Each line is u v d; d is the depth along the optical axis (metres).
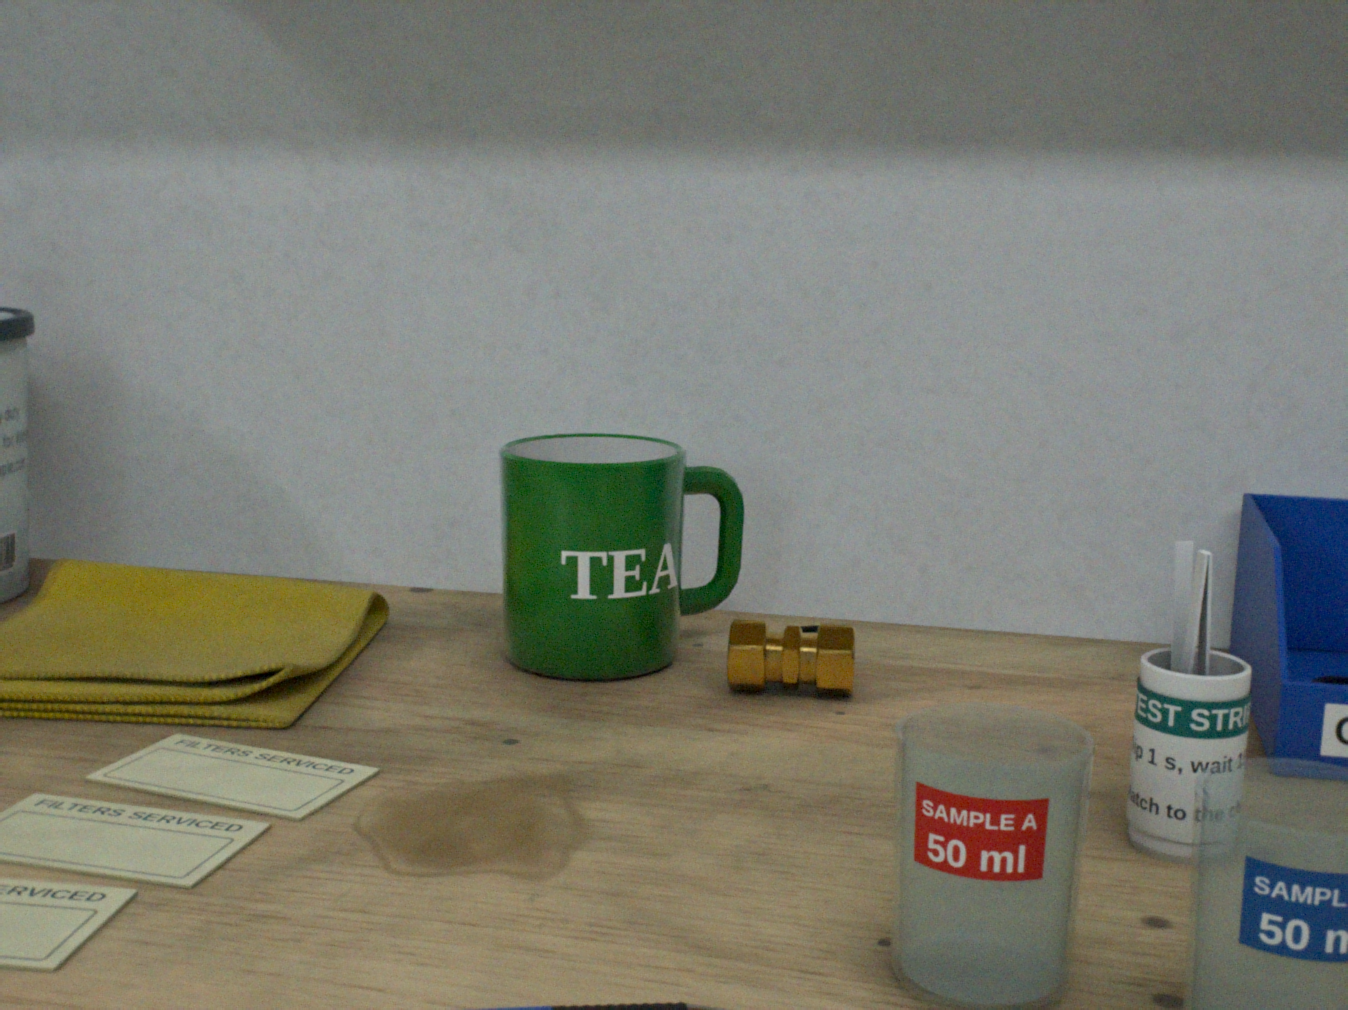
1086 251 0.749
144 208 0.850
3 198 0.867
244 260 0.843
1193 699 0.513
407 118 0.809
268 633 0.722
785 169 0.772
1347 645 0.746
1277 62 0.715
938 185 0.758
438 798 0.567
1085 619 0.782
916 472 0.786
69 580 0.771
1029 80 0.740
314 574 0.869
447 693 0.683
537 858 0.521
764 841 0.537
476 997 0.434
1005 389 0.769
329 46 0.810
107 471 0.885
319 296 0.838
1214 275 0.738
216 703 0.646
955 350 0.771
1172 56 0.724
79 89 0.845
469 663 0.724
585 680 0.703
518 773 0.594
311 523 0.864
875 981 0.446
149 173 0.846
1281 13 0.711
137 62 0.835
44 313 0.875
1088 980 0.448
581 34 0.781
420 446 0.841
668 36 0.772
